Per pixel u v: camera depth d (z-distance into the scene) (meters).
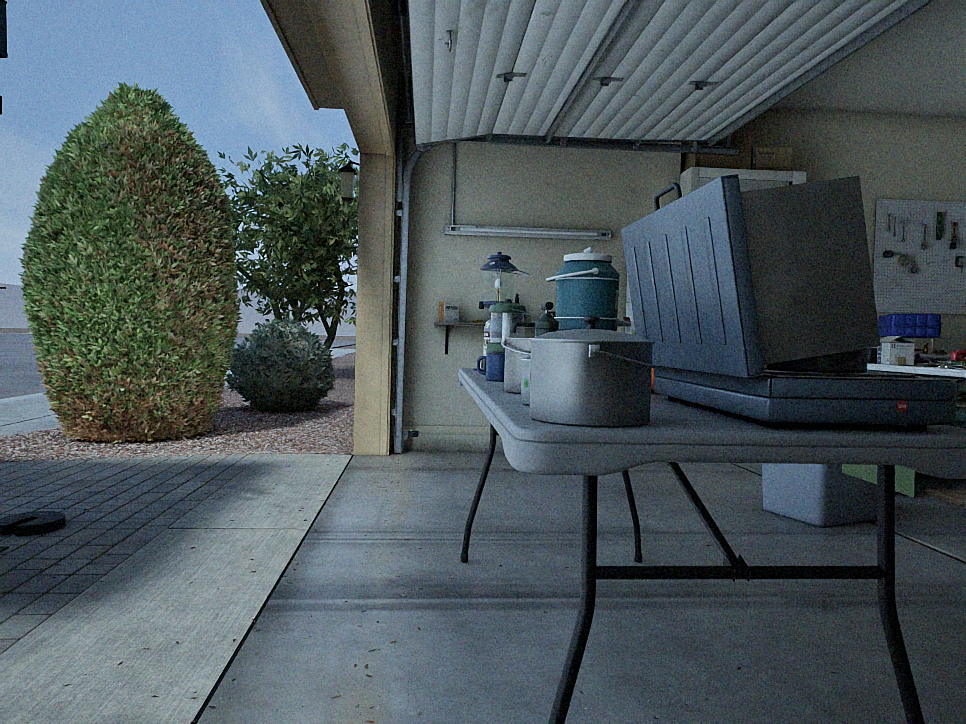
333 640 2.034
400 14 3.396
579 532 3.223
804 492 3.484
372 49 3.144
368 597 2.369
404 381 5.361
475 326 5.391
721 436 1.026
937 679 1.891
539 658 1.954
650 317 1.480
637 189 5.456
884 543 1.163
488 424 5.421
